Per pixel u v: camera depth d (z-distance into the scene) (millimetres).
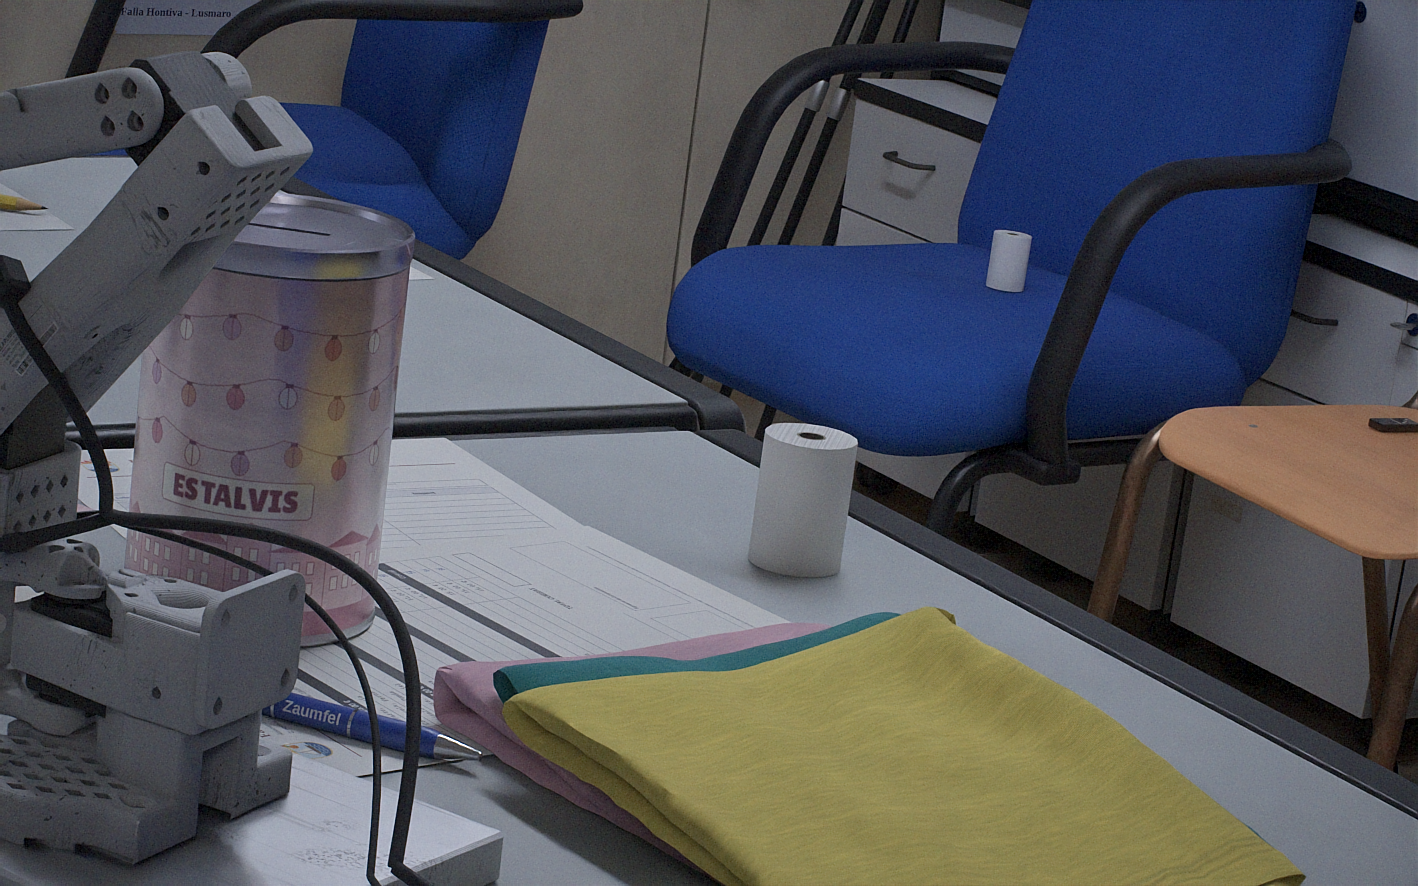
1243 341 3498
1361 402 3554
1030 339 3392
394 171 3559
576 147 4351
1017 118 3770
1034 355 3346
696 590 1442
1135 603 4085
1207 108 3567
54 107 1028
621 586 1434
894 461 4252
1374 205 3708
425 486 1541
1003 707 1239
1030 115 3757
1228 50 3562
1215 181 3305
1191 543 3791
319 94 4136
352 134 3721
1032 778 1201
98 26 3838
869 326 3407
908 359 3332
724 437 1688
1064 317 3271
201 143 1008
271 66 4091
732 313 3518
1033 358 3341
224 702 1051
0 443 1071
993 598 1485
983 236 3810
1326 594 3610
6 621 1101
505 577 1426
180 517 1093
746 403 4656
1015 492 4052
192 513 1291
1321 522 2981
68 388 1035
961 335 3376
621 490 1576
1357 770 1325
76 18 3938
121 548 1401
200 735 1061
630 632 1377
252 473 1283
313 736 1220
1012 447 3345
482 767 1214
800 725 1217
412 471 1562
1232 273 3496
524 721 1201
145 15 3982
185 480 1290
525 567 1443
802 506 1472
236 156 1012
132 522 1093
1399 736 2905
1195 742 1334
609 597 1418
